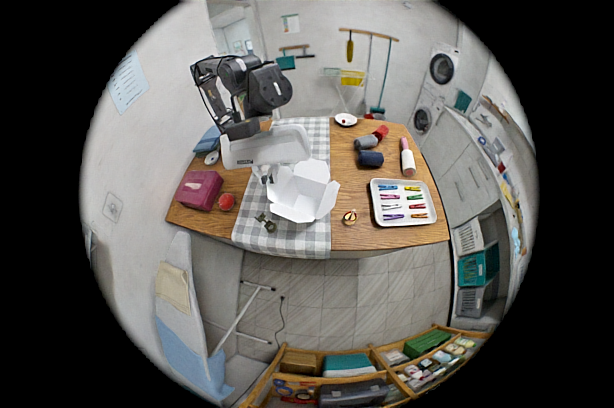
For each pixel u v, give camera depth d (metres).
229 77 0.154
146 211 0.319
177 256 0.342
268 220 0.391
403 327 0.682
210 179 0.425
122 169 0.177
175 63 0.252
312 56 1.214
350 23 0.731
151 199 0.352
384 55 1.033
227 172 0.516
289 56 1.195
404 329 0.666
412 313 0.739
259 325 0.834
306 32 0.917
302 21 0.767
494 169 0.410
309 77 1.520
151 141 0.315
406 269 0.981
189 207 0.447
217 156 0.539
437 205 0.367
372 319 0.801
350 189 0.430
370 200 0.405
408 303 0.806
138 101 0.161
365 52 1.072
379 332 0.716
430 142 1.314
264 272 1.100
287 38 0.992
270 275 1.085
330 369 0.405
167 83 0.279
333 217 0.389
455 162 0.911
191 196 0.396
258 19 0.671
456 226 0.902
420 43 0.634
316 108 1.979
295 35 0.956
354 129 0.586
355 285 0.988
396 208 0.379
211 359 0.155
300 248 0.352
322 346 0.712
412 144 0.524
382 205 0.381
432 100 1.087
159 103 0.289
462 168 0.813
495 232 0.467
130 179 0.227
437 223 0.337
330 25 0.801
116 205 0.147
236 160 0.264
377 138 0.517
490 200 0.451
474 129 0.708
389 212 0.375
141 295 0.158
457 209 0.895
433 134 1.221
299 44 1.078
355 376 0.280
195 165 0.575
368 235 0.354
